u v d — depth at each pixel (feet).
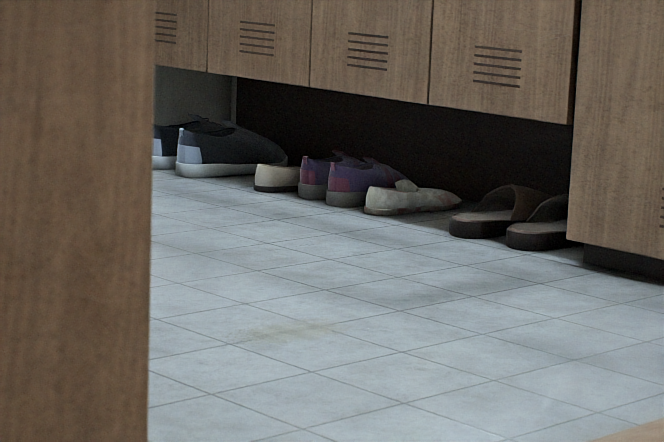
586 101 8.373
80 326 3.663
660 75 8.010
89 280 3.659
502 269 8.458
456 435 5.604
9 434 3.574
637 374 6.494
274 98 11.995
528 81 8.654
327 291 7.775
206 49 10.720
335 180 10.175
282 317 7.215
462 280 8.146
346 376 6.295
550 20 8.499
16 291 3.525
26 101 3.462
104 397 3.745
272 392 6.037
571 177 8.498
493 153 10.415
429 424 5.718
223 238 9.002
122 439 3.804
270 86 12.016
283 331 6.957
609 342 6.998
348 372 6.354
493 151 10.413
